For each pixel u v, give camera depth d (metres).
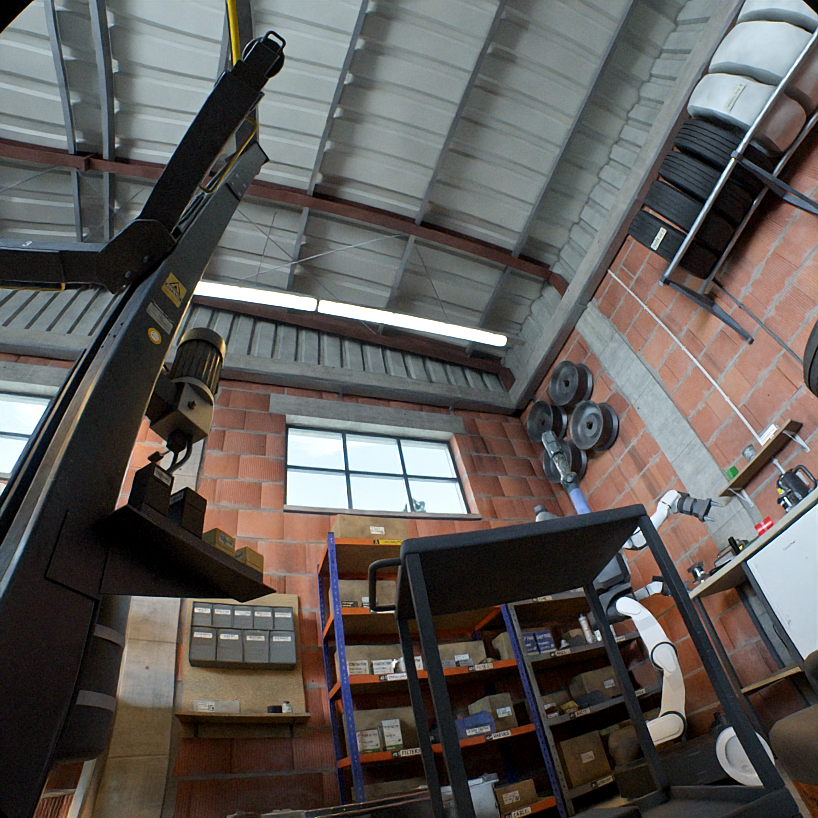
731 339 2.531
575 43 3.124
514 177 4.051
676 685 1.696
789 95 1.750
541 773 2.204
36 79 2.855
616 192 3.831
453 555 0.910
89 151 3.357
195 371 1.230
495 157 3.932
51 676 0.482
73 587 0.571
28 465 0.761
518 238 4.504
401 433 4.221
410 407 4.420
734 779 1.376
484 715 2.098
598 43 3.100
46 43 2.739
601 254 3.666
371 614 2.345
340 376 4.374
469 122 3.659
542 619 3.063
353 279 4.762
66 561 0.580
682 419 2.864
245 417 3.609
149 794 1.553
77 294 4.103
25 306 3.688
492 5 2.919
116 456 0.794
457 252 4.624
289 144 3.678
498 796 1.723
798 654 1.441
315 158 3.804
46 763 0.434
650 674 2.715
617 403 3.542
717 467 2.536
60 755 0.543
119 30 2.778
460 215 4.342
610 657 1.077
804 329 2.010
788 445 2.073
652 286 3.240
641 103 3.427
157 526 0.703
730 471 2.308
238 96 1.002
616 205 3.629
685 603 0.812
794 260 2.062
